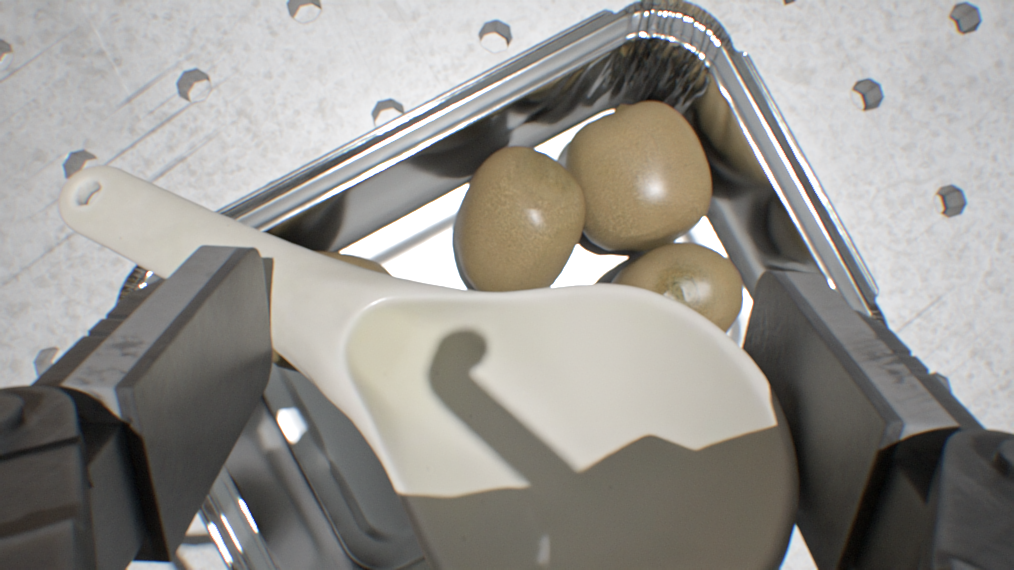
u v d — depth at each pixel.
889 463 0.068
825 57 0.275
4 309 0.257
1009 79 0.278
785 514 0.081
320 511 0.256
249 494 0.223
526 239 0.216
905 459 0.068
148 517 0.073
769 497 0.084
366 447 0.260
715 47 0.232
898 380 0.073
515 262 0.220
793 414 0.087
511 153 0.227
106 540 0.066
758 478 0.086
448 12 0.270
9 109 0.261
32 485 0.053
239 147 0.264
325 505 0.259
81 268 0.259
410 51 0.268
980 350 0.272
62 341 0.258
